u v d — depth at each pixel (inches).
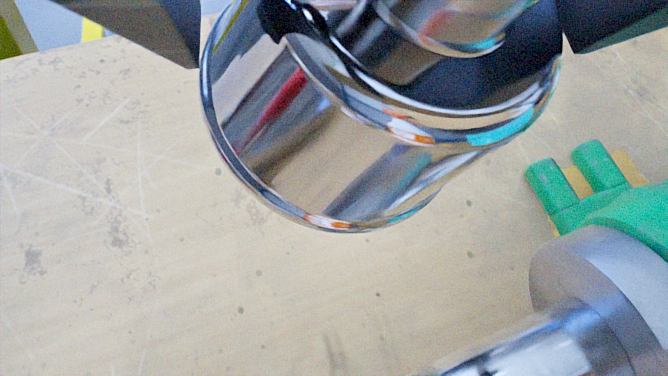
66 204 7.01
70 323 6.32
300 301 6.64
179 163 7.41
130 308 6.45
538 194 7.49
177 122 7.72
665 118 8.42
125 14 2.15
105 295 6.50
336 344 6.43
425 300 6.77
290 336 6.44
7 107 7.62
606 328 5.03
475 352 5.01
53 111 7.65
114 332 6.31
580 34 3.00
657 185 5.79
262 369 6.24
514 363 4.84
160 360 6.20
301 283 6.75
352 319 6.59
